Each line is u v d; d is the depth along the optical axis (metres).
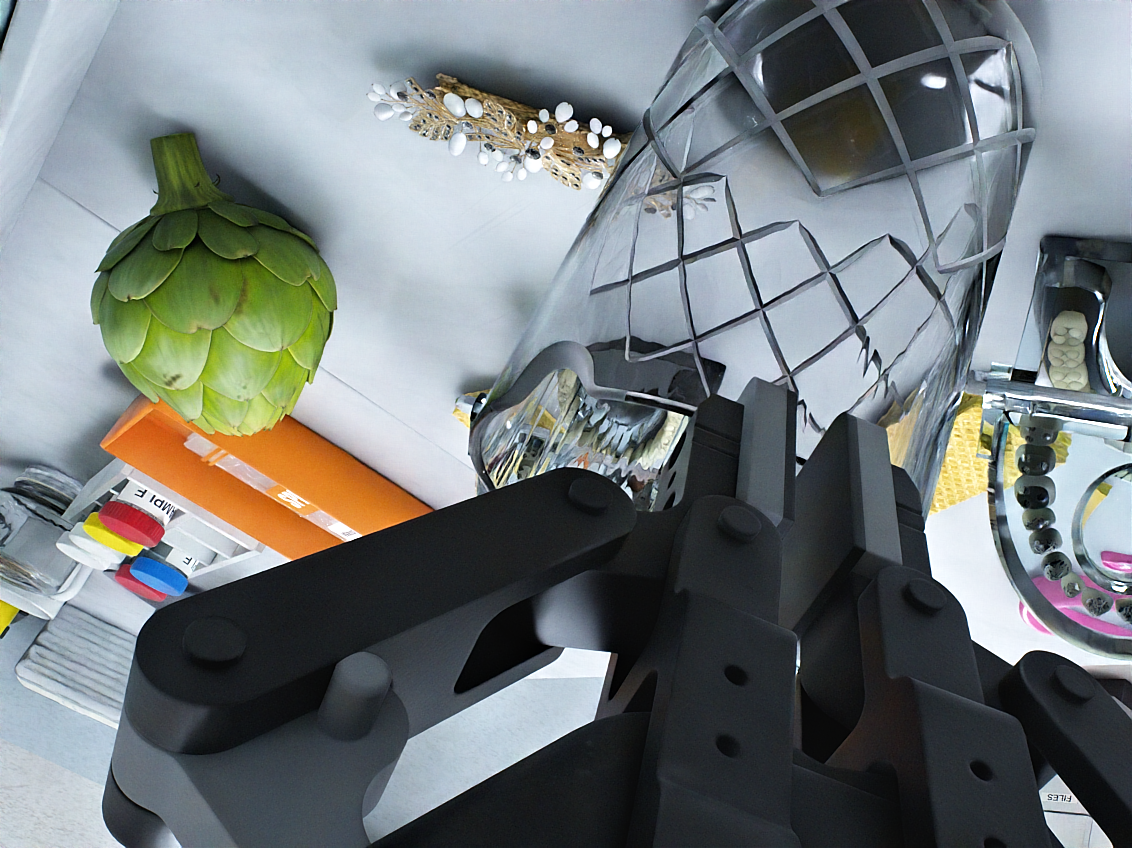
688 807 0.087
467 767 2.044
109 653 1.482
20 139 0.406
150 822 0.098
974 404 0.376
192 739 0.091
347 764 0.097
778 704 0.103
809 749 0.134
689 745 0.095
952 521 0.467
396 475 0.660
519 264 0.429
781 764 0.097
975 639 0.552
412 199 0.419
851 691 0.136
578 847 0.090
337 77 0.377
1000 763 0.107
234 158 0.442
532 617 0.130
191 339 0.410
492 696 2.106
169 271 0.405
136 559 0.855
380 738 0.100
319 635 0.098
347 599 0.102
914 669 0.122
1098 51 0.264
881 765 0.114
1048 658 0.133
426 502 0.679
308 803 0.092
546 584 0.118
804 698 0.141
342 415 0.616
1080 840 2.255
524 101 0.352
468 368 0.515
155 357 0.413
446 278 0.457
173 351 0.411
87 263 0.575
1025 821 0.102
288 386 0.442
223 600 0.097
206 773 0.091
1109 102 0.274
